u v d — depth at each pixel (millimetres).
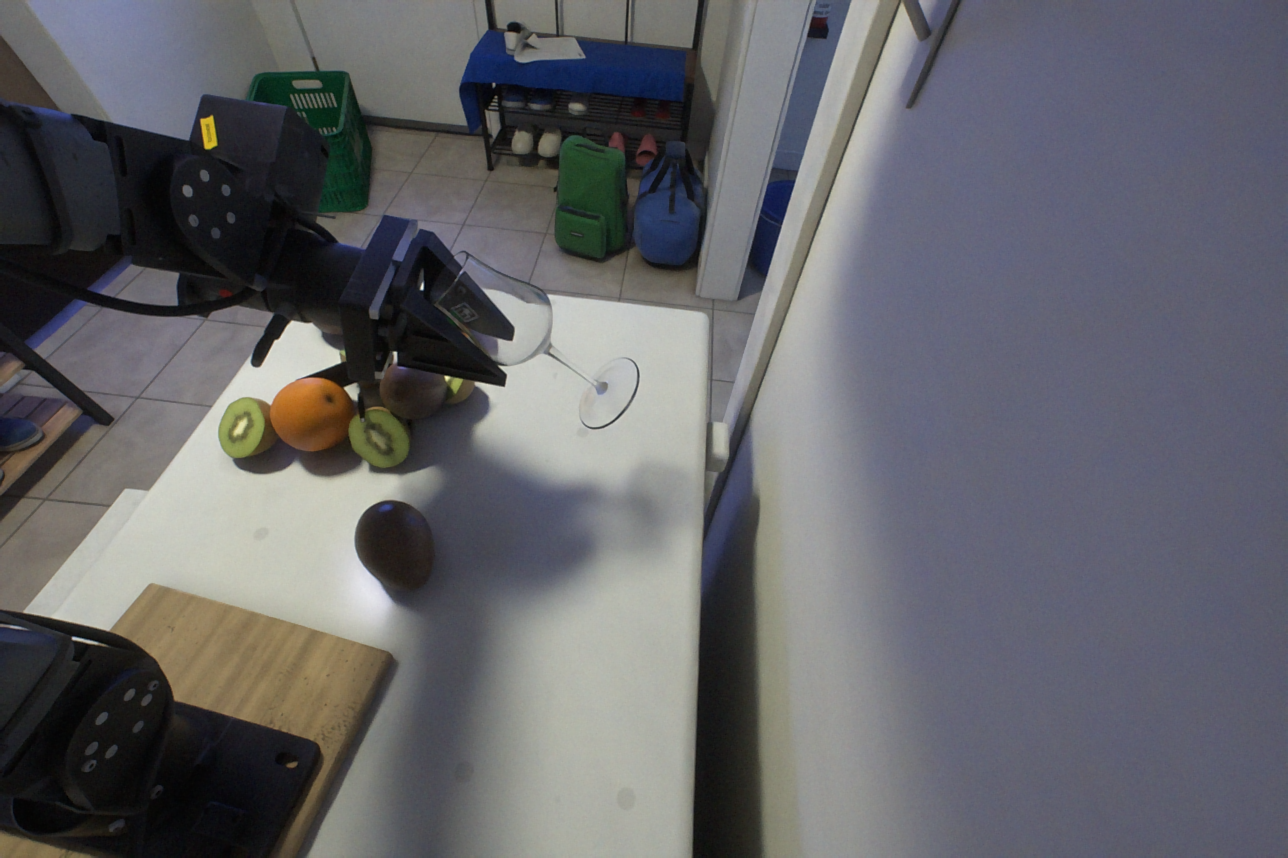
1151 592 162
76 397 1468
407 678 428
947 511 268
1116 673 170
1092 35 214
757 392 761
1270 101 150
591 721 416
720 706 754
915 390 315
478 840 371
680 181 2059
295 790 364
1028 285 229
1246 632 139
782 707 486
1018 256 238
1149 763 159
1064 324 207
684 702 428
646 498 533
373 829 372
